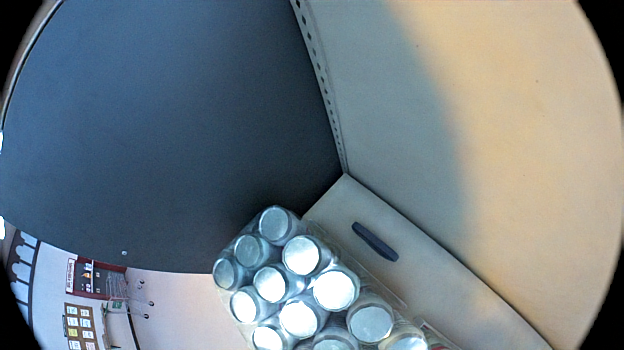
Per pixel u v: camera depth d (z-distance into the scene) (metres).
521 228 0.096
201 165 0.200
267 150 0.274
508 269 0.137
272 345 0.145
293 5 0.137
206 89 0.150
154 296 1.811
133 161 0.124
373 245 0.323
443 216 0.249
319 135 0.348
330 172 0.485
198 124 0.167
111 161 0.100
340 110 0.282
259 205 0.344
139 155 0.127
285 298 0.184
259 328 0.162
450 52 0.079
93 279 1.304
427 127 0.160
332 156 0.438
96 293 1.091
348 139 0.346
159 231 0.191
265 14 0.133
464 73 0.082
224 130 0.198
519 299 0.115
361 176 0.449
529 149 0.061
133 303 1.834
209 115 0.171
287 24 0.158
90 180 0.083
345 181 0.499
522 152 0.069
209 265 0.332
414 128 0.179
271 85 0.206
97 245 0.103
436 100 0.125
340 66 0.192
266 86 0.202
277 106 0.235
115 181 0.112
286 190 0.382
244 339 1.244
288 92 0.232
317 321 0.153
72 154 0.056
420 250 0.337
